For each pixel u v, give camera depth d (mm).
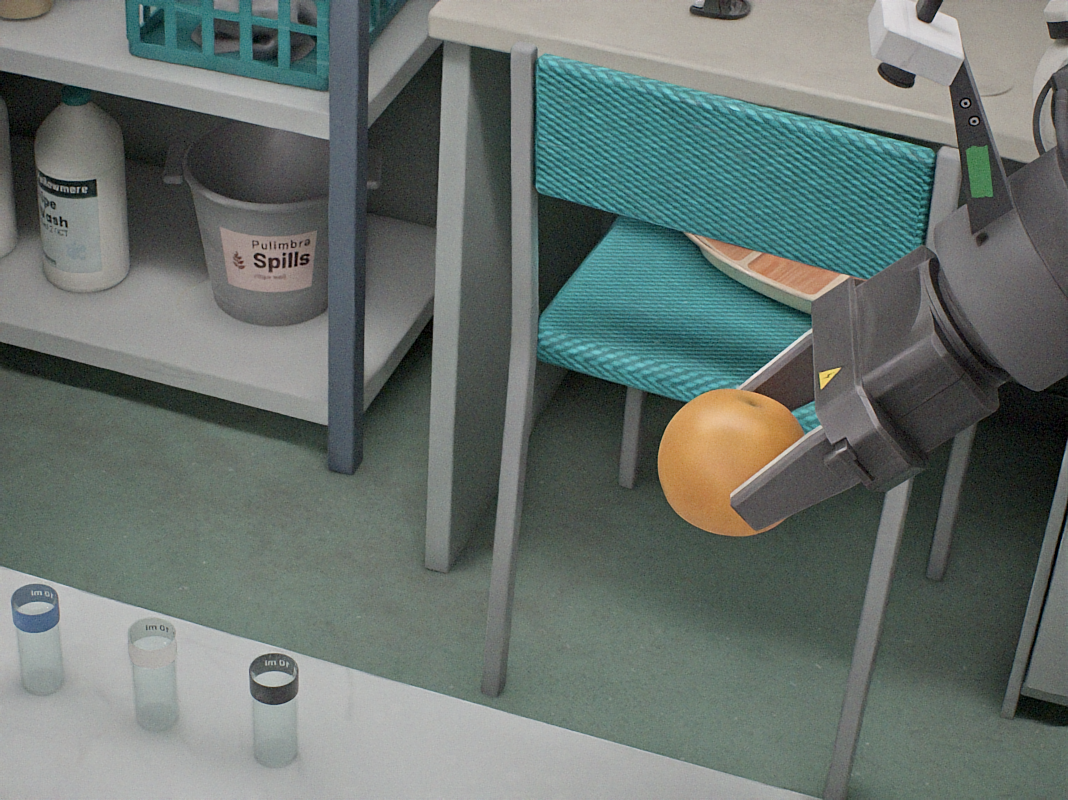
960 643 2627
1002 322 965
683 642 2614
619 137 2065
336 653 2577
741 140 2009
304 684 1253
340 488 2821
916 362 982
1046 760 2472
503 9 2273
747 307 2362
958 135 946
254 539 2735
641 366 2280
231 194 2981
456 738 1224
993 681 2575
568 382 3022
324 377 2838
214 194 2796
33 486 2801
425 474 2851
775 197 2033
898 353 987
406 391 2992
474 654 2585
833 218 2020
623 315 2341
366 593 2663
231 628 2605
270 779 1193
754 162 2018
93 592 2645
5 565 2677
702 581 2703
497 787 1195
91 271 2949
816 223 2031
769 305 2366
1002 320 965
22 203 3149
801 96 2168
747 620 2649
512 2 2286
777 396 1091
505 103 2459
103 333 2898
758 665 2586
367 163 2874
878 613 2263
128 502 2783
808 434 1013
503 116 2464
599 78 2036
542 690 2541
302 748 1213
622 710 2519
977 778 2447
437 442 2590
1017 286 959
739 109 1995
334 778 1196
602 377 2307
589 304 2355
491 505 2805
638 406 2764
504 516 2402
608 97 2042
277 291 2880
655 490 2841
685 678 2565
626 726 2498
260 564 2698
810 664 2590
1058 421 2957
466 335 2528
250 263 2850
